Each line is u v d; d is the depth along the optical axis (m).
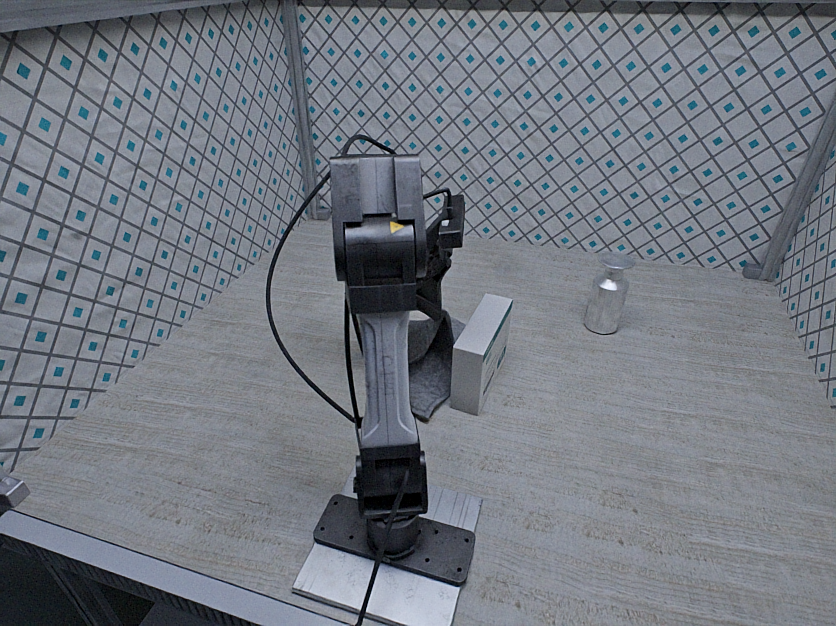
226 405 0.891
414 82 1.244
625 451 0.807
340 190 0.513
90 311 0.862
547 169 1.260
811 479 0.764
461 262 1.299
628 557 0.667
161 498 0.741
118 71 0.835
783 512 0.720
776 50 1.009
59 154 0.765
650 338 1.042
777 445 0.817
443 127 1.281
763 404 0.890
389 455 0.586
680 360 0.986
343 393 0.914
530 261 1.302
